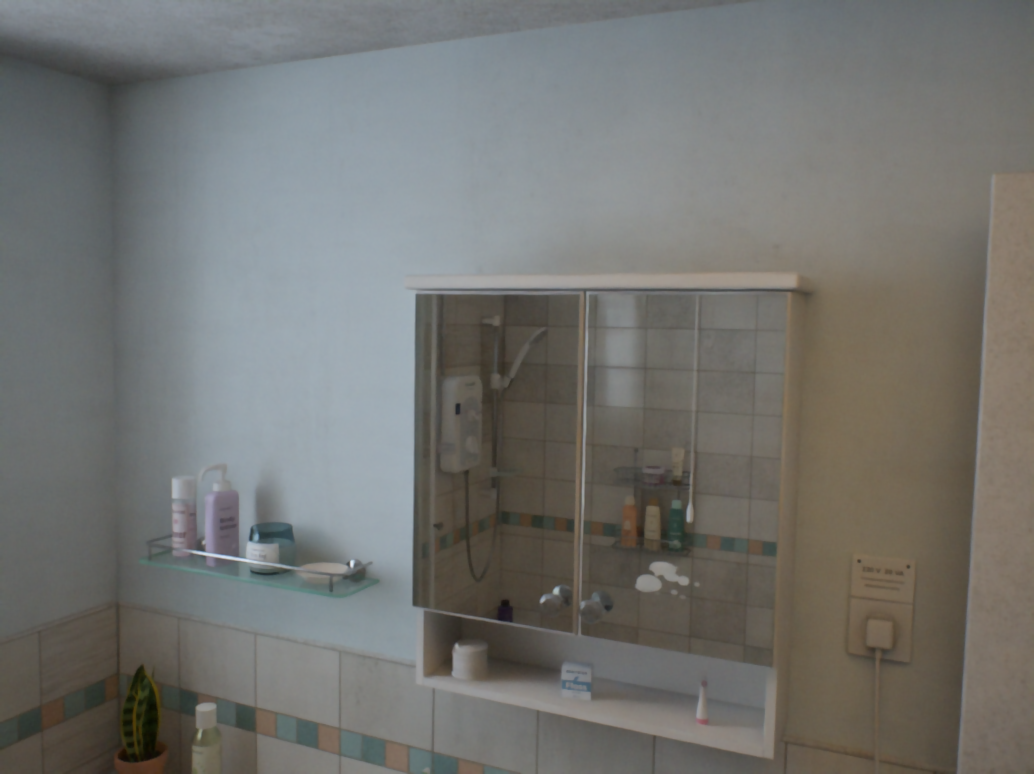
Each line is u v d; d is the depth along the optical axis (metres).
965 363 1.194
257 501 1.720
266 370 1.691
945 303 1.200
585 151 1.400
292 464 1.679
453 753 1.559
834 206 1.251
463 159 1.490
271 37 1.486
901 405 1.230
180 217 1.759
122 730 1.747
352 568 1.617
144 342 1.820
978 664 1.073
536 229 1.443
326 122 1.601
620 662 1.420
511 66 1.444
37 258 1.689
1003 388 1.044
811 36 1.250
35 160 1.675
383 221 1.563
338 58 1.582
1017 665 1.055
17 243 1.650
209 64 1.650
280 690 1.714
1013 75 1.150
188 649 1.809
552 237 1.432
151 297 1.804
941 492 1.216
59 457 1.752
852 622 1.265
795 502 1.275
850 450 1.262
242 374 1.717
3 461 1.645
